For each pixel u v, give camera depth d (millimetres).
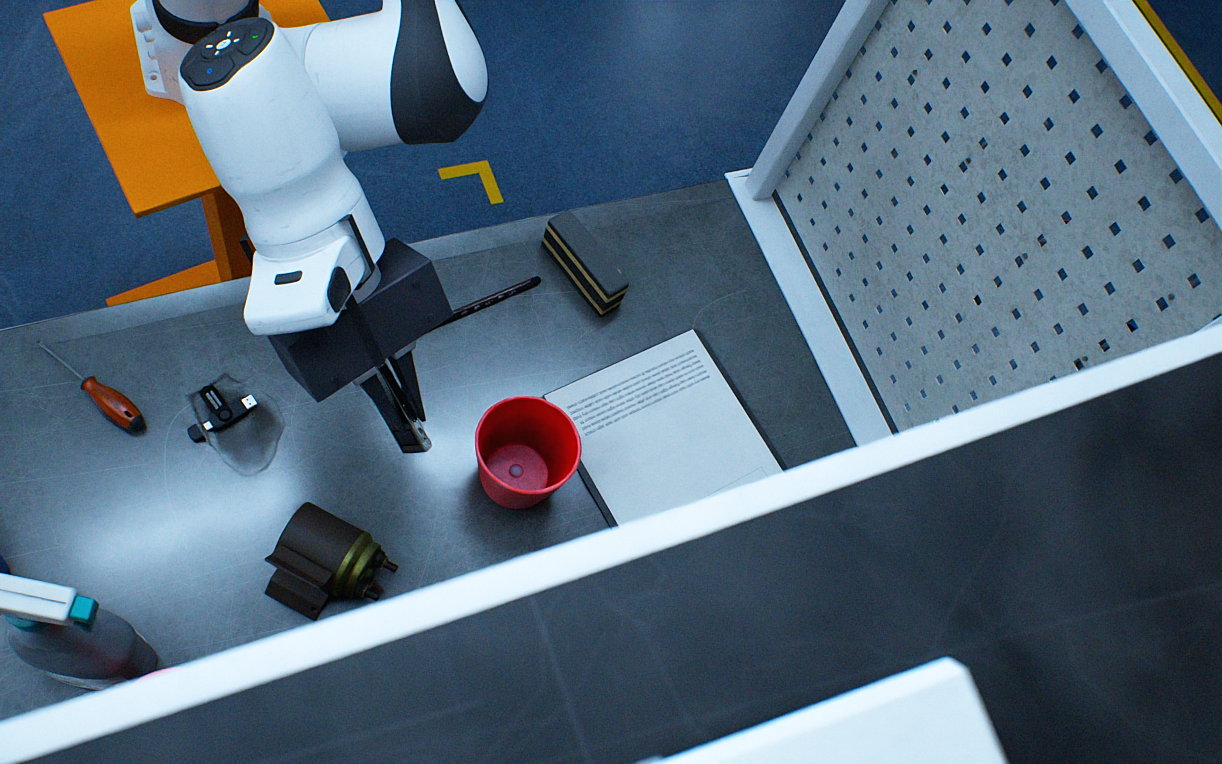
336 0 2412
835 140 2582
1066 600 252
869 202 1140
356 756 200
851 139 1141
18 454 974
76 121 2108
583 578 227
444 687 209
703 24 2658
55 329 1036
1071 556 258
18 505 953
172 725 194
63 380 1016
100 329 1048
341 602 985
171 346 1058
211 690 201
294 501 1017
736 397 1185
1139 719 242
